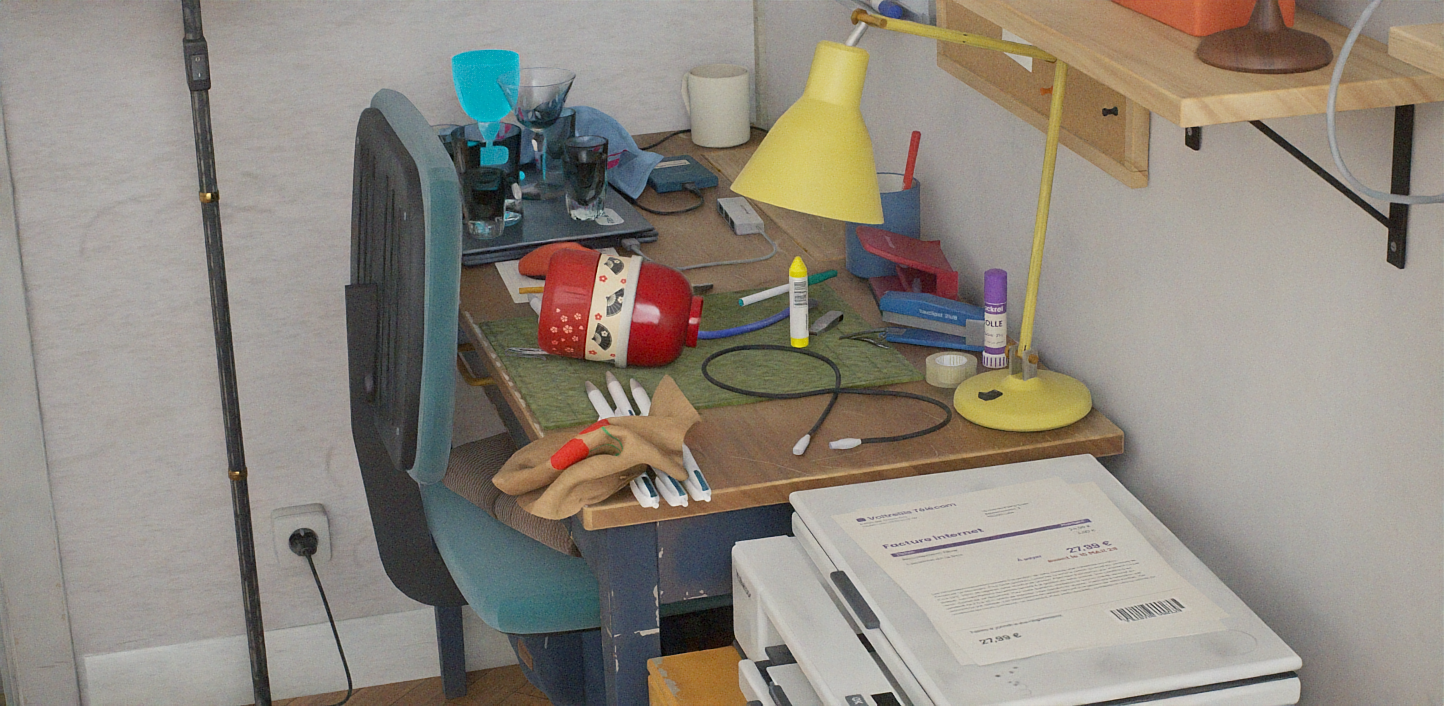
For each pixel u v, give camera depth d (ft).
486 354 8.485
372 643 11.399
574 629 8.624
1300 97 5.657
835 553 6.884
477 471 9.105
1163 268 7.417
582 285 8.054
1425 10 5.844
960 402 7.791
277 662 11.299
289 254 10.743
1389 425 6.262
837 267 9.187
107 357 10.667
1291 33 5.852
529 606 8.566
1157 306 7.491
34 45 10.147
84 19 10.170
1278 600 6.968
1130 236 7.611
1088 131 7.700
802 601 6.906
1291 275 6.660
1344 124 6.285
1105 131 7.580
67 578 10.942
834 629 6.743
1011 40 8.184
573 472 7.253
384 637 11.406
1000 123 8.493
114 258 10.534
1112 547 6.846
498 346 8.473
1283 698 6.248
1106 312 7.855
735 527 7.533
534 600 8.579
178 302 10.675
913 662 6.281
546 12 10.707
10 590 10.830
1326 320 6.507
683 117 11.036
